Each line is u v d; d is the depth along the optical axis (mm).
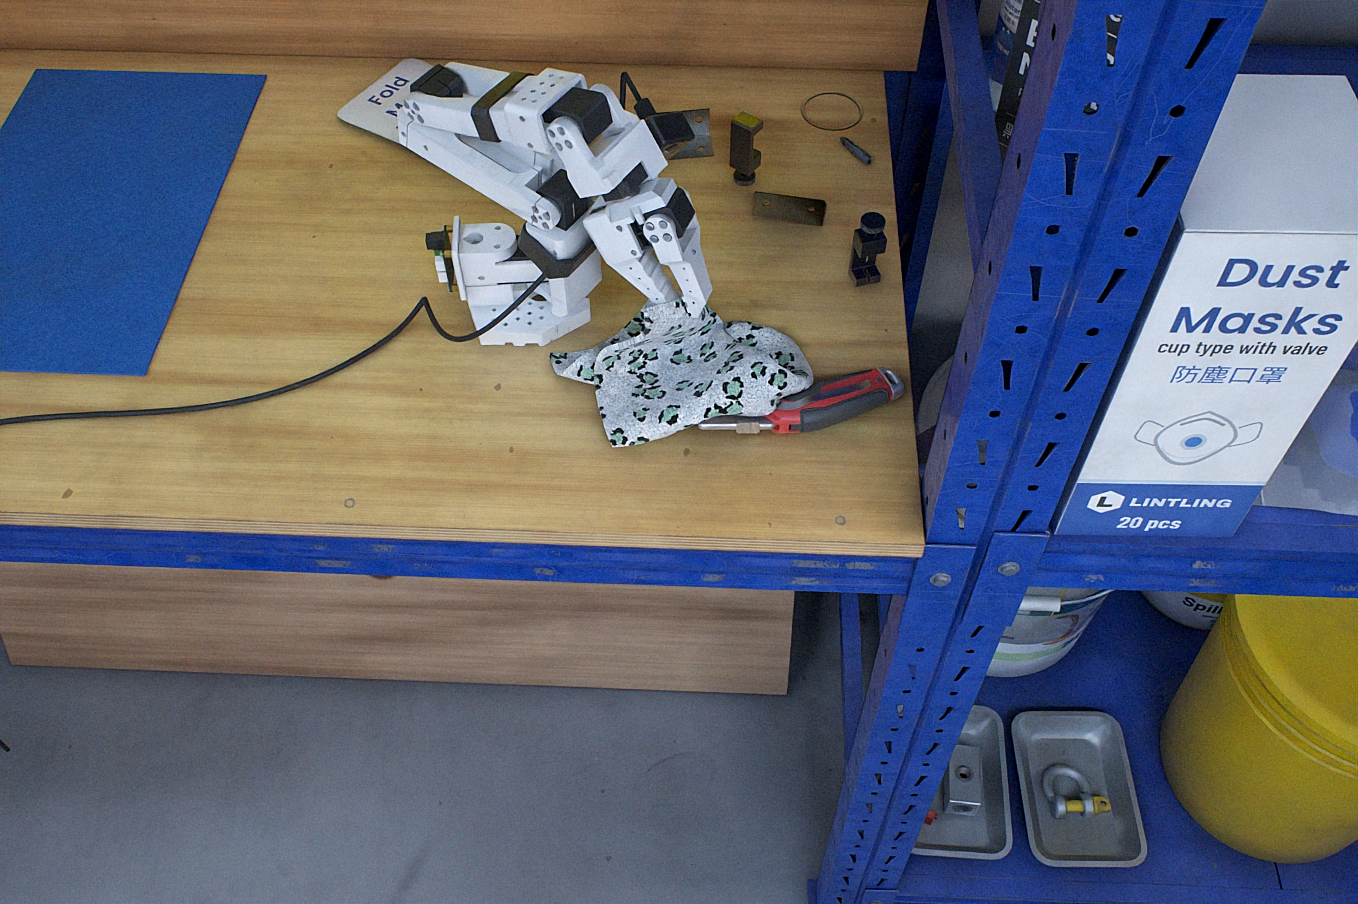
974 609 935
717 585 930
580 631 1731
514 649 1752
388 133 1121
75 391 946
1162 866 1491
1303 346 708
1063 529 862
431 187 1087
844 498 887
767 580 923
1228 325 696
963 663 1011
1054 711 1581
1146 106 573
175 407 931
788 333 983
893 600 1015
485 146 912
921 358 1635
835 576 918
